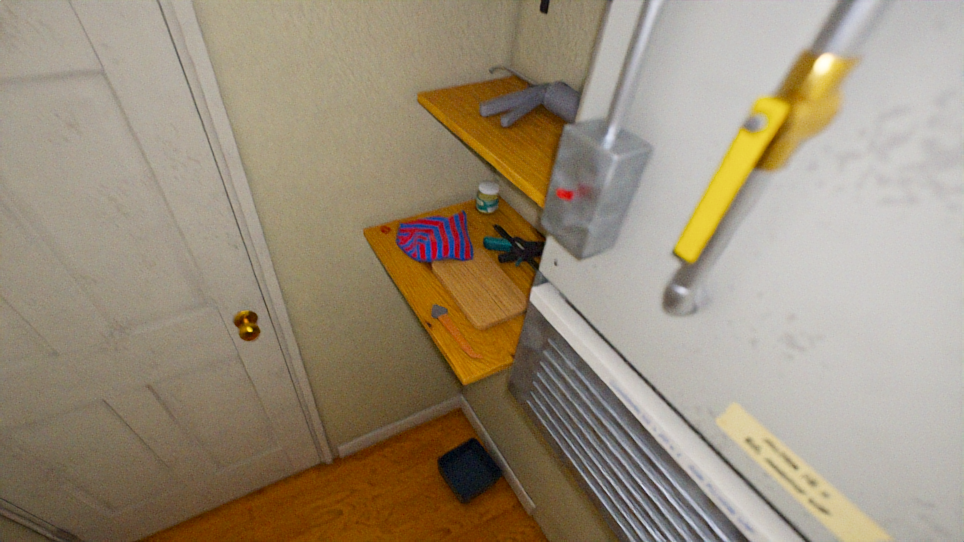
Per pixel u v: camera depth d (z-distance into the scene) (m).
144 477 1.438
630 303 0.468
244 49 0.774
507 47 0.989
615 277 0.475
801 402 0.343
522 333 0.692
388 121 0.982
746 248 0.342
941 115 0.237
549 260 0.570
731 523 0.442
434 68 0.947
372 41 0.857
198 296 1.074
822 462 0.344
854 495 0.332
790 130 0.251
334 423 1.717
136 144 0.805
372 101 0.936
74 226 0.848
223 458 1.559
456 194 1.212
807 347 0.326
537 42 0.923
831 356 0.315
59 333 0.974
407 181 1.112
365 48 0.860
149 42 0.713
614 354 0.524
